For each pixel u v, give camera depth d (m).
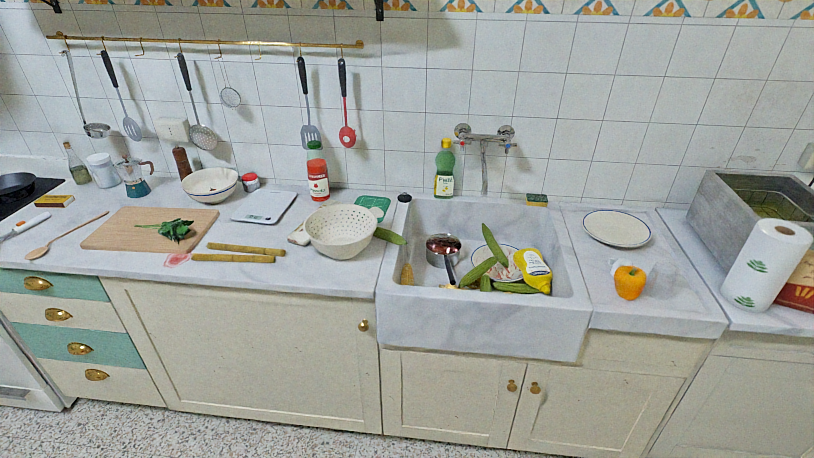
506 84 1.418
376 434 1.785
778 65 1.295
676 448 1.533
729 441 1.487
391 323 1.281
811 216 1.144
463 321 1.241
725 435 1.471
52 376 1.719
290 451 1.725
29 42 1.527
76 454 1.712
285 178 1.723
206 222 1.472
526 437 1.576
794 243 1.029
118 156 1.757
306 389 1.580
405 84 1.456
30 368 1.664
